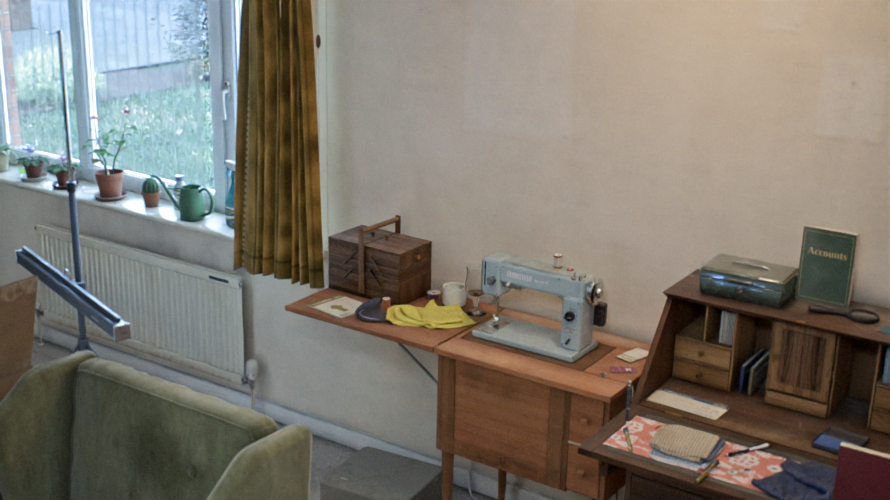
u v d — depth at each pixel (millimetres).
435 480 4276
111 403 2838
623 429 3225
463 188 4128
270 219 4446
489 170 4048
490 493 4376
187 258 5021
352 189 4413
